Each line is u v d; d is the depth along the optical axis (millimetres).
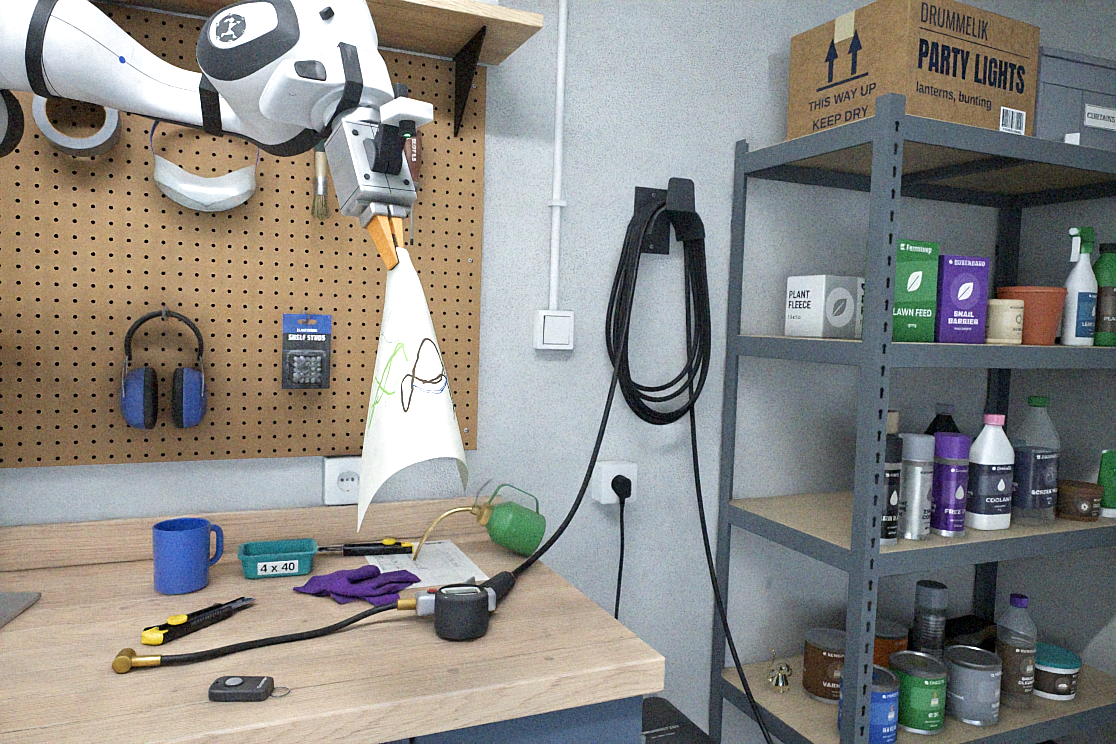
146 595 1147
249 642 976
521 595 1196
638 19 1647
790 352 1583
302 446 1413
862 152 1643
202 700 846
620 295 1620
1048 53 1588
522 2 1544
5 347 1225
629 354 1693
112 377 1286
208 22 779
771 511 1704
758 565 1872
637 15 1645
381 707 850
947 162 1714
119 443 1297
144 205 1287
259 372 1375
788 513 1691
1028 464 1638
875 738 1493
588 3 1600
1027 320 1623
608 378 1677
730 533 1815
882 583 2036
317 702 849
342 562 1326
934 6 1440
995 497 1595
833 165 1784
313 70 742
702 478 1791
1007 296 1648
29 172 1222
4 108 924
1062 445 2038
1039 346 1548
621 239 1667
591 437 1671
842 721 1445
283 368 1342
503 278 1568
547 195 1593
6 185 1211
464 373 1524
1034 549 1583
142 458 1312
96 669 909
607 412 1493
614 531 1709
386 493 1504
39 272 1236
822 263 1886
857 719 1418
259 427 1382
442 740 897
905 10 1418
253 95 800
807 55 1633
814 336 1617
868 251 1394
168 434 1325
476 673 930
